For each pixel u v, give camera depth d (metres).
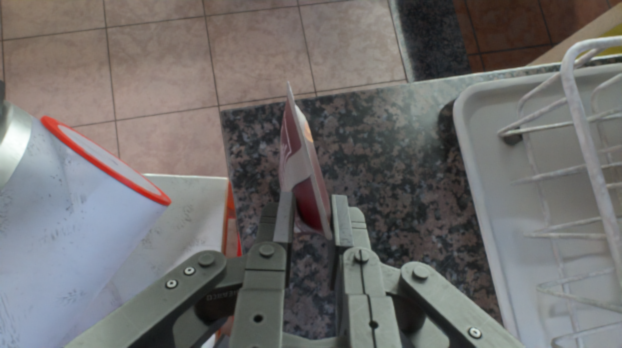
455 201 0.297
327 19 1.262
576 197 0.303
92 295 0.275
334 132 0.297
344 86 1.226
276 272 0.108
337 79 1.228
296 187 0.142
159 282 0.101
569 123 0.289
